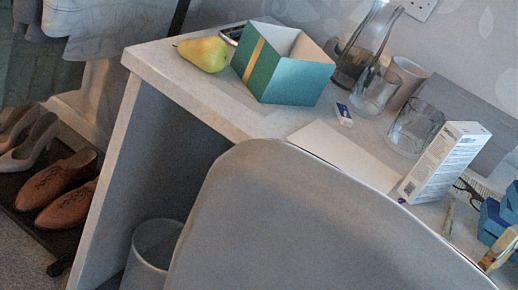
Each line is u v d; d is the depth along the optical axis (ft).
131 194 3.911
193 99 2.794
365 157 2.954
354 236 2.068
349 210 2.084
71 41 3.382
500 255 2.401
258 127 2.787
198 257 2.698
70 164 5.199
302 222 2.177
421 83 3.625
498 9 3.596
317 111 3.238
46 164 5.217
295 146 2.368
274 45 3.320
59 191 4.854
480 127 2.696
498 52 3.686
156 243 5.134
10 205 4.635
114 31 3.682
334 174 2.221
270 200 2.219
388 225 2.060
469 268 2.089
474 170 3.460
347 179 2.212
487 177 3.474
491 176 3.514
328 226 2.108
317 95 3.185
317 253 2.213
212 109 2.758
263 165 2.213
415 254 2.025
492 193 3.298
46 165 5.206
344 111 3.303
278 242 2.314
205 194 2.454
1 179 4.831
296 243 2.255
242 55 3.135
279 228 2.269
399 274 2.028
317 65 3.005
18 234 4.603
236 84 3.073
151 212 4.498
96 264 4.158
